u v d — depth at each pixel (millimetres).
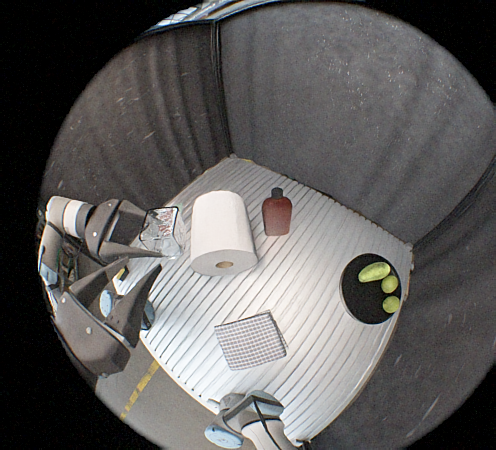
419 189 387
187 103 419
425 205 400
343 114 374
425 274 398
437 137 222
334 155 525
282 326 415
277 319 426
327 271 511
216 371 317
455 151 197
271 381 321
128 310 66
